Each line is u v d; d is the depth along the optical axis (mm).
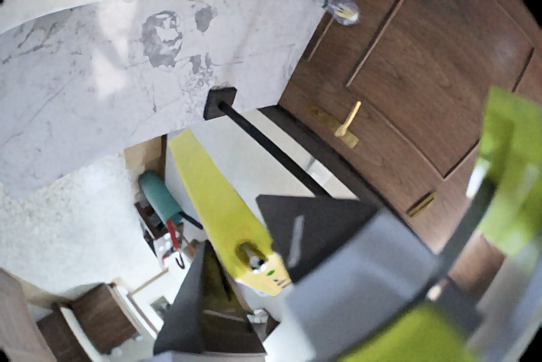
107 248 1668
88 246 1369
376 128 510
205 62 254
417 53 344
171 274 3970
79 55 109
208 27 207
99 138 200
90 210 1180
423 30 300
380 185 563
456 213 410
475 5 141
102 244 1553
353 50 454
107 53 135
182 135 140
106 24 109
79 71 121
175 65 220
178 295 64
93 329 1435
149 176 1472
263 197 87
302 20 313
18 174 104
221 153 990
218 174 100
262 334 1399
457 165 374
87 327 1397
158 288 3610
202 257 79
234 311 63
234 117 325
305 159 706
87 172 977
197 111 323
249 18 237
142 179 1453
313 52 526
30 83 76
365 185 597
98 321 1564
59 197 845
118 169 1216
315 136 657
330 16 436
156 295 3481
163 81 225
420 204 484
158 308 3287
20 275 595
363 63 454
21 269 608
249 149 858
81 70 122
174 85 245
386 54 402
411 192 501
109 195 1287
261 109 727
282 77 438
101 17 99
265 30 280
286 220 60
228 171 1009
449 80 315
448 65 299
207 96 314
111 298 1905
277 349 1936
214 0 176
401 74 400
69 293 1385
